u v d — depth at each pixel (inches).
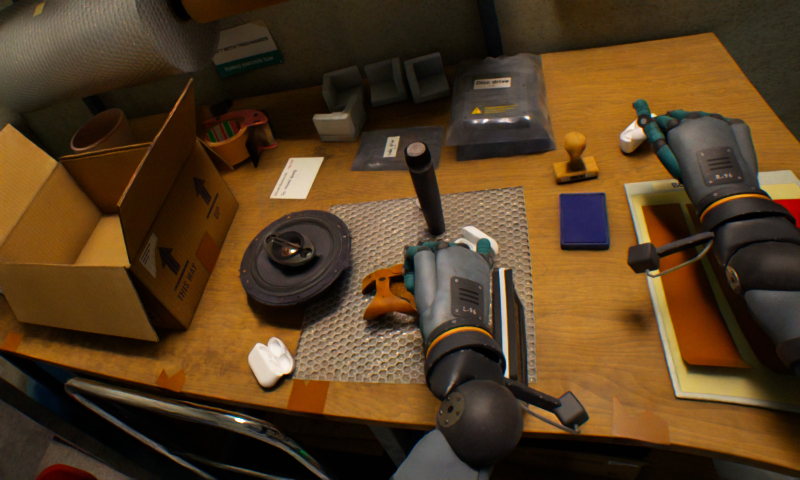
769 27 27.23
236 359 27.50
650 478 31.56
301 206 34.01
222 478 44.06
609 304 20.15
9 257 34.90
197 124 47.67
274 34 41.94
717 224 15.95
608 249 21.97
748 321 16.78
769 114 22.48
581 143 23.86
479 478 12.19
